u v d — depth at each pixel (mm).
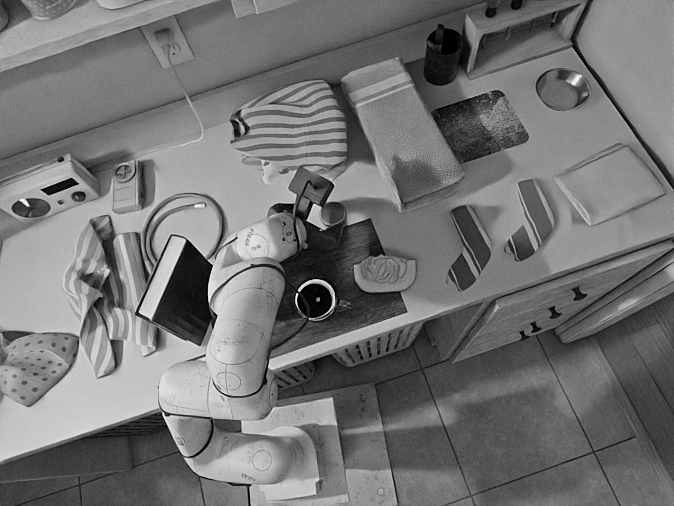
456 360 1634
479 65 1137
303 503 994
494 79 1134
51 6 585
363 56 1112
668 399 1654
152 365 956
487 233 988
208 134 1161
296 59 1084
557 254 955
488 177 1036
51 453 1348
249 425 1065
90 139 1079
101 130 1073
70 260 1069
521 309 1089
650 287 1168
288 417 1063
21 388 921
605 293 1301
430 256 982
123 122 1075
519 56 1135
